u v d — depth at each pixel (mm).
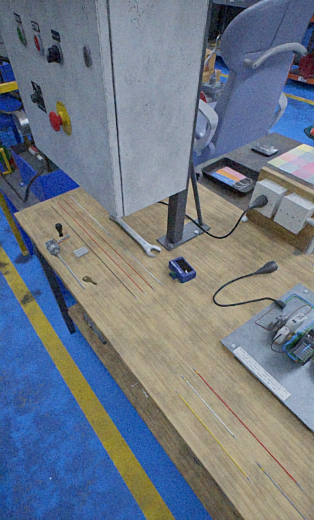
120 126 544
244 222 1020
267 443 593
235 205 1181
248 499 537
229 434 606
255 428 611
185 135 649
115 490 1280
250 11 1661
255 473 562
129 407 1499
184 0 473
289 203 827
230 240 966
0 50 3108
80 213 1085
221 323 772
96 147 605
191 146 721
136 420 1459
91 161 657
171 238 950
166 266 904
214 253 932
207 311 797
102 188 679
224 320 777
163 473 1313
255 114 2145
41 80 669
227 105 2033
